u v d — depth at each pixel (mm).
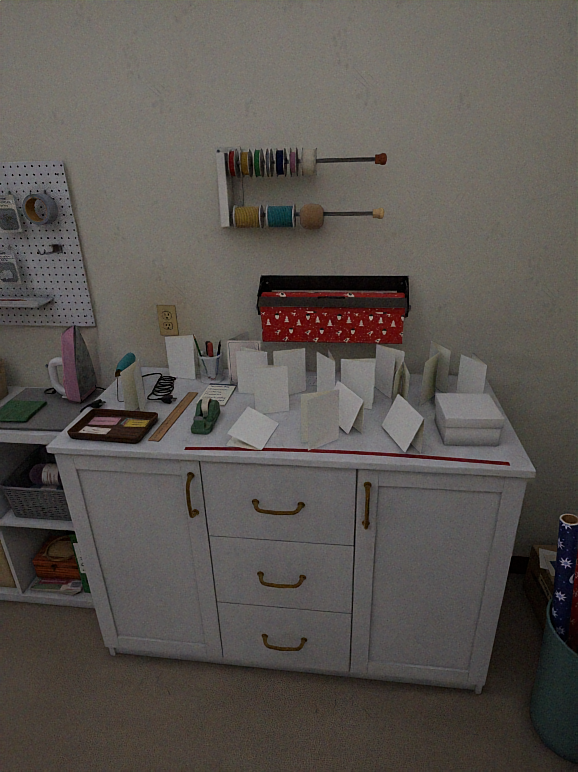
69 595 2024
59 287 1820
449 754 1494
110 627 1723
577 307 1637
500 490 1294
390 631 1569
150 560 1574
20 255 1788
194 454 1357
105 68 1522
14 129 1630
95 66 1523
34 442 1691
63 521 1870
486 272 1628
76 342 1773
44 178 1662
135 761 1501
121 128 1587
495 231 1573
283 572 1512
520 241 1575
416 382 1723
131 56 1499
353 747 1519
